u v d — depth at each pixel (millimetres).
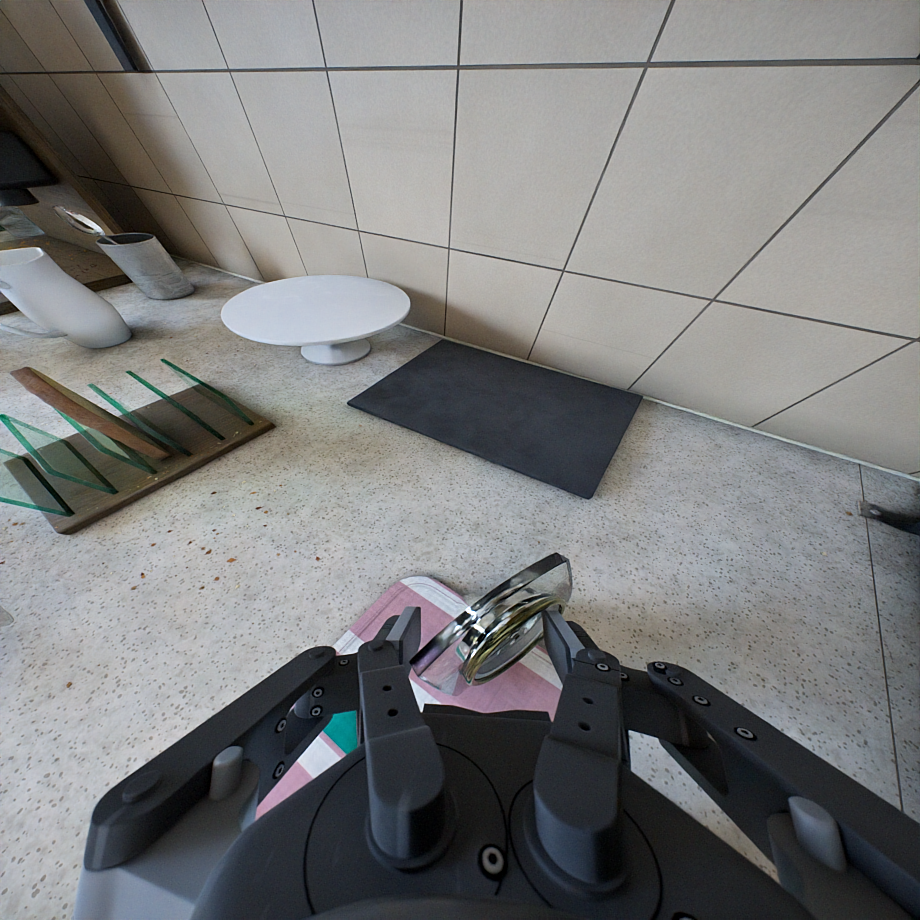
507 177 286
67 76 447
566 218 289
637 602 236
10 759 175
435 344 462
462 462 325
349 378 420
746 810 61
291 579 243
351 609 230
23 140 462
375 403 370
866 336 253
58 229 686
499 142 269
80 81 443
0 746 179
